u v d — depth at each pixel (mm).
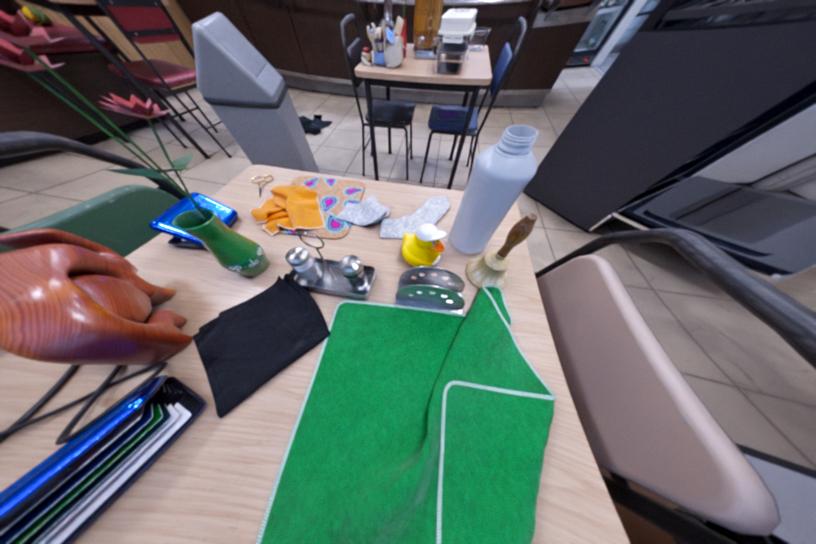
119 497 238
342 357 298
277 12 2557
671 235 300
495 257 336
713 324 1114
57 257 268
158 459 249
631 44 1088
